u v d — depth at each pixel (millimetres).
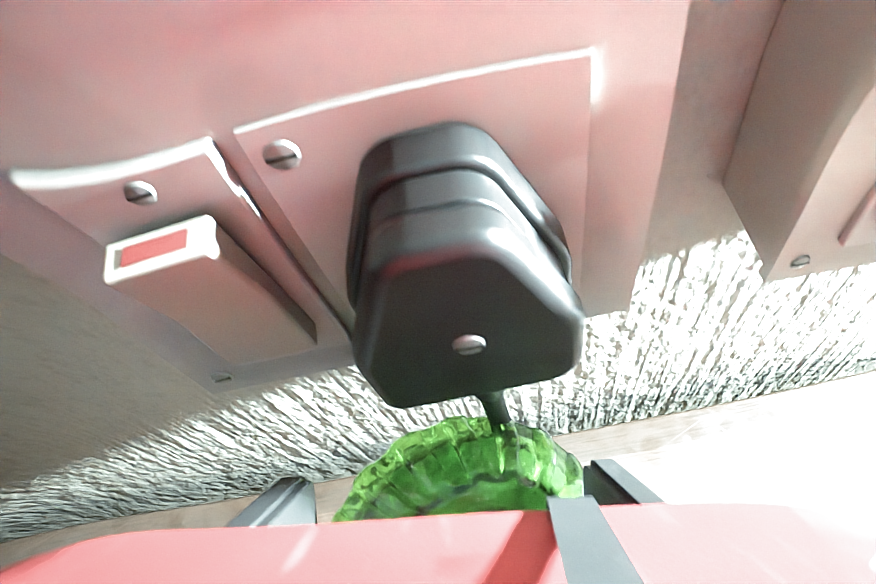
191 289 78
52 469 232
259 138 67
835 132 85
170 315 85
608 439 267
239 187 73
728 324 216
